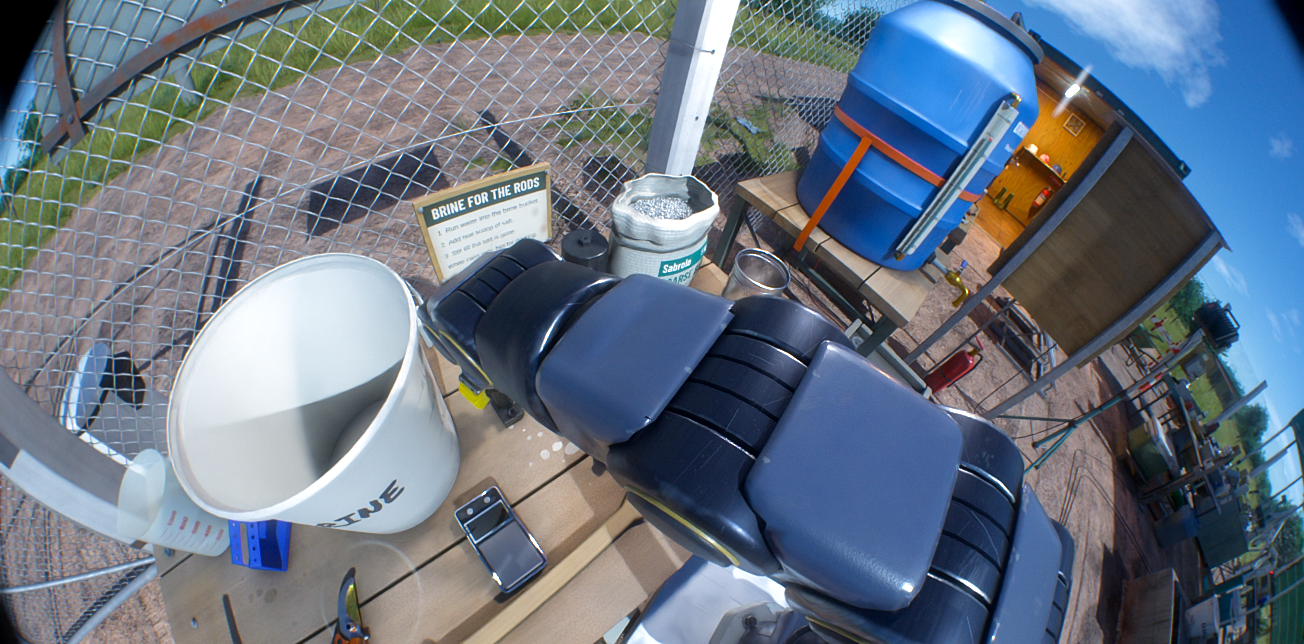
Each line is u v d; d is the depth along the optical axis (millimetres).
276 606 266
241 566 270
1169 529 1383
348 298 323
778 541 59
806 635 356
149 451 193
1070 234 892
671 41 769
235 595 246
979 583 52
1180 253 552
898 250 890
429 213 451
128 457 404
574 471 474
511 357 100
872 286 892
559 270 112
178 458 148
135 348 790
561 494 452
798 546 57
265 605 260
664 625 498
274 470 274
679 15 708
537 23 5150
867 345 986
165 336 899
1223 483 1744
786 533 58
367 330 363
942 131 626
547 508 438
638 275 103
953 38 498
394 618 315
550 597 378
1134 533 1488
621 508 444
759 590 555
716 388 74
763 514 59
